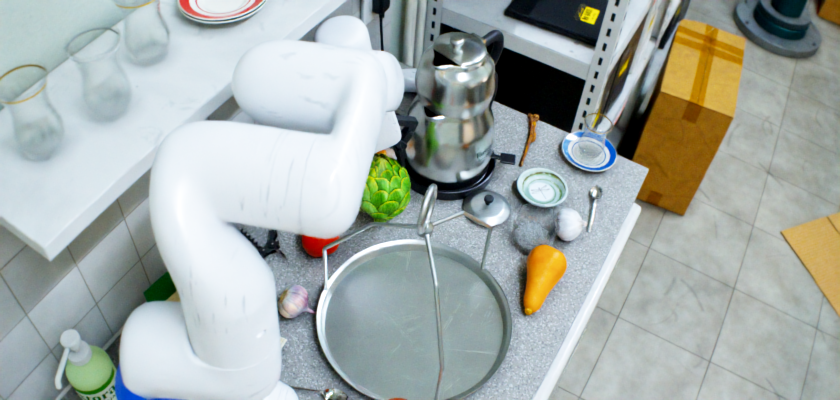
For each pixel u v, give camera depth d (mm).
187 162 562
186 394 649
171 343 637
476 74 1158
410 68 1564
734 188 2658
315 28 1249
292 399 738
